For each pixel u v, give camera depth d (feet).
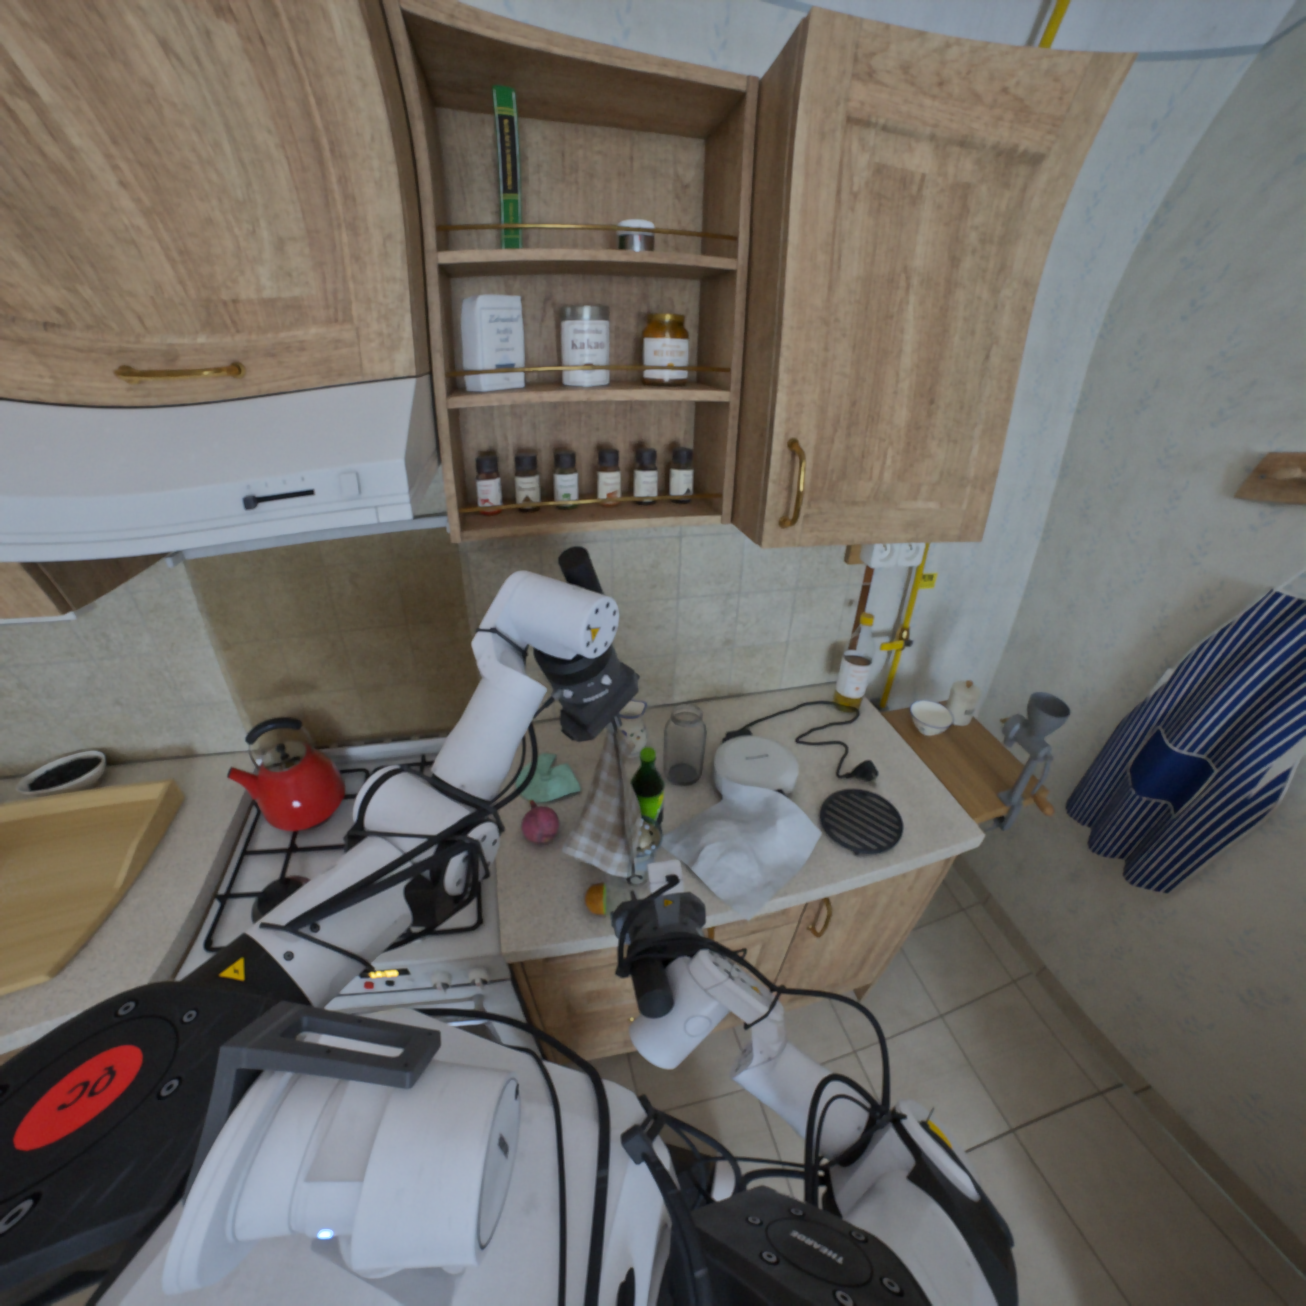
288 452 1.779
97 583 2.319
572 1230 0.718
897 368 2.559
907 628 4.761
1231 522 3.192
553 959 3.145
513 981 3.284
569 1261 0.693
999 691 5.704
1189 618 3.495
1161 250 3.420
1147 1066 4.055
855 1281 0.684
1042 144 2.112
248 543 3.075
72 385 1.746
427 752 4.246
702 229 2.854
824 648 4.844
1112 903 4.233
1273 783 3.044
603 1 2.265
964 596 5.012
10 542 1.576
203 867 2.944
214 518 1.715
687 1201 3.134
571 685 2.041
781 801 3.440
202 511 1.689
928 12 2.589
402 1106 0.591
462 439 3.215
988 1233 1.096
